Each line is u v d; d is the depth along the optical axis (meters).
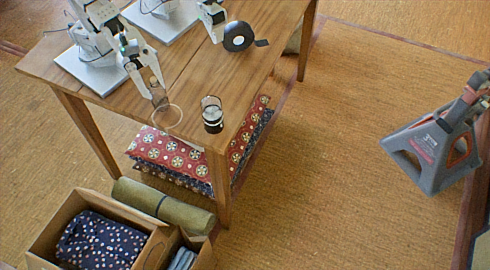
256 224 1.501
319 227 1.495
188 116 0.919
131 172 1.621
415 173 1.613
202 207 1.538
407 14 2.132
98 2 0.803
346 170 1.625
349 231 1.487
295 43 1.924
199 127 0.903
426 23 2.094
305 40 1.638
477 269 1.326
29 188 1.582
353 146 1.687
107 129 1.735
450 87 1.860
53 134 1.720
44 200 1.555
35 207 1.539
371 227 1.495
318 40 2.025
